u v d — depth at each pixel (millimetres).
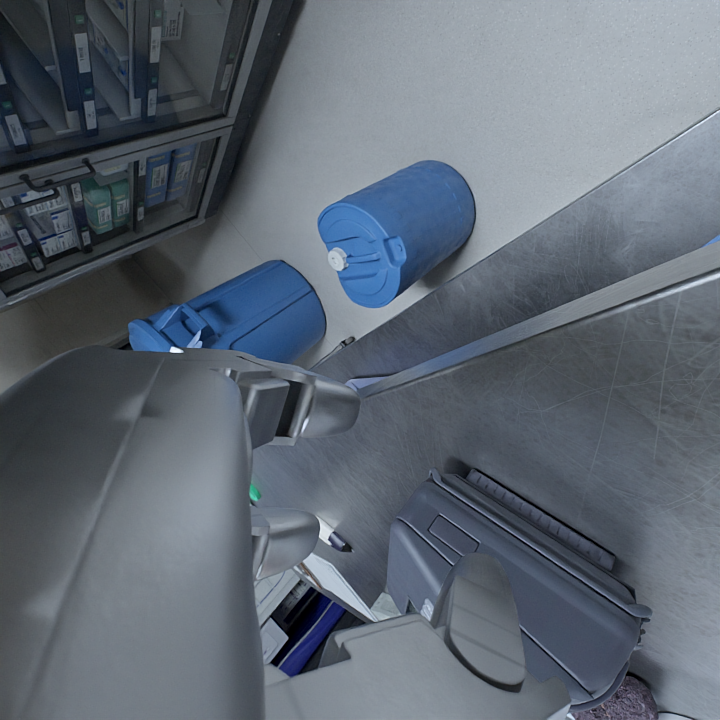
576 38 740
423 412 265
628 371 153
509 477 244
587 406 175
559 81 794
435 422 263
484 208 1058
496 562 106
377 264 957
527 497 244
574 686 174
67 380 51
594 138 810
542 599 196
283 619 2373
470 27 840
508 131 909
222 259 2273
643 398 155
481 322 750
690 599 202
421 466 311
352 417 152
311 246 1654
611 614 190
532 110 854
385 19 943
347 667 55
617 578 210
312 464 499
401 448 316
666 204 461
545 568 206
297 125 1319
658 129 738
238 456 54
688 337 132
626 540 208
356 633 66
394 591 298
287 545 143
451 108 963
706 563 182
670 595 210
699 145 415
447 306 784
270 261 1865
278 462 610
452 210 989
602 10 697
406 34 932
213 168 1495
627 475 183
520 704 58
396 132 1097
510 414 211
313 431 138
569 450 198
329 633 2120
